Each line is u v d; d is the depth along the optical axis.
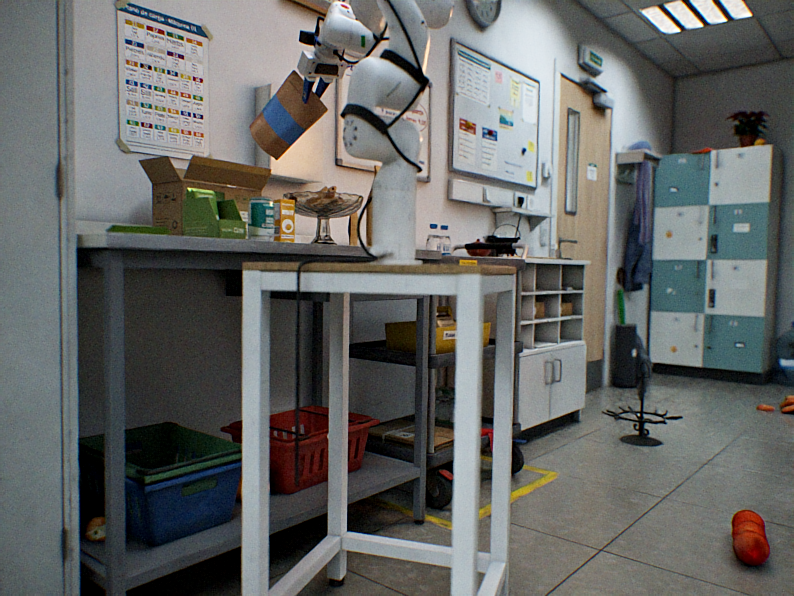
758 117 4.984
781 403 4.005
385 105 1.320
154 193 1.776
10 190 1.178
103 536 1.504
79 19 1.737
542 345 3.223
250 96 2.178
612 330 4.768
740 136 5.012
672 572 1.798
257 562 1.274
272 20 2.235
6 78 1.165
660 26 4.475
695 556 1.902
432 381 2.196
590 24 4.236
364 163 2.610
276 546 1.927
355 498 1.859
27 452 1.220
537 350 3.130
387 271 1.161
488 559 1.555
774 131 5.118
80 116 1.750
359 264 1.177
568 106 4.039
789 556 1.912
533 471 2.687
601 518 2.184
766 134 5.154
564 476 2.628
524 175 3.623
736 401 4.234
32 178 1.205
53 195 1.235
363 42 1.665
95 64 1.775
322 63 1.781
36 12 1.198
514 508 2.265
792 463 2.857
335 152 2.496
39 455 1.237
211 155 2.066
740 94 5.265
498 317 1.518
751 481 2.600
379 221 1.356
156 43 1.906
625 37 4.648
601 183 4.491
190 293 2.035
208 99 2.049
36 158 1.209
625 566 1.831
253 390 1.260
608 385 4.746
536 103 3.694
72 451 1.285
